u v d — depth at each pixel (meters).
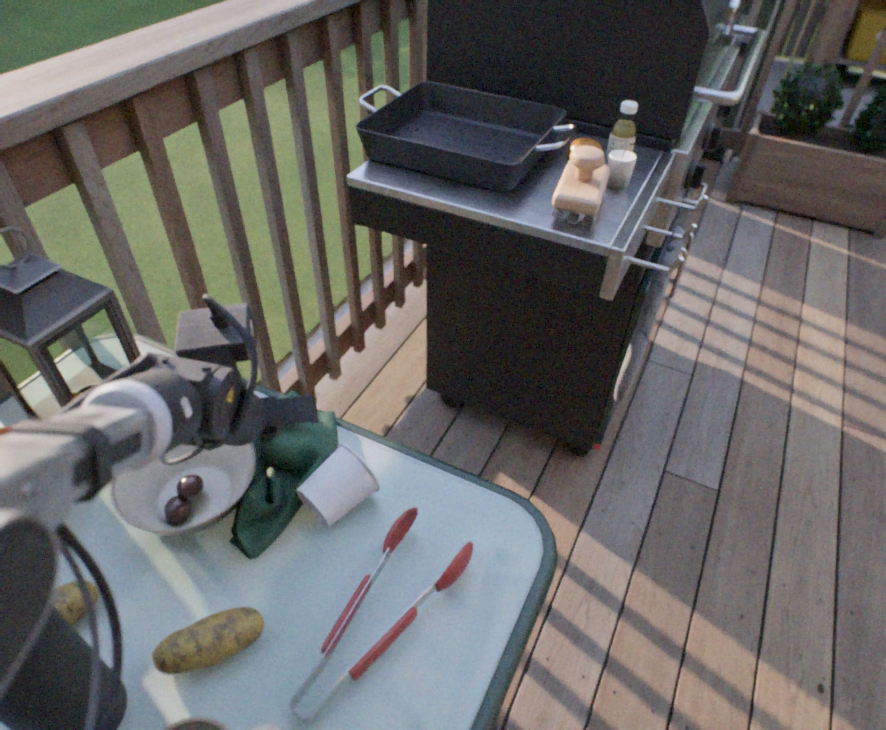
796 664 1.295
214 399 0.462
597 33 0.986
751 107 2.763
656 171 0.993
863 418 1.805
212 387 0.465
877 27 3.559
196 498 0.713
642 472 1.650
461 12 1.064
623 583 1.420
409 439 1.718
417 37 1.574
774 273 2.335
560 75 1.053
